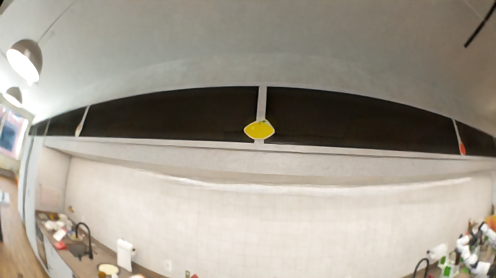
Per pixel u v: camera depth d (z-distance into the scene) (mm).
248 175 1023
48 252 553
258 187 1352
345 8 1055
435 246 928
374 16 1021
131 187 1421
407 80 1605
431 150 674
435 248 855
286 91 840
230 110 828
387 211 1176
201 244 1229
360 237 1141
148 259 1182
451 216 986
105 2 779
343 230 1181
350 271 1050
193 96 877
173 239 1248
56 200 1195
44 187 984
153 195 1383
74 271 525
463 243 423
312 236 1194
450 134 745
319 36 1466
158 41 1556
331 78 1640
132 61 1810
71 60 1343
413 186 1206
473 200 930
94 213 1342
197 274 1139
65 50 1089
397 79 1612
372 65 1670
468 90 1137
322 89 826
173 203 1351
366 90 1572
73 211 1278
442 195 1103
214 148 784
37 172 892
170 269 1149
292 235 1212
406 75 1607
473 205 906
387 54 1416
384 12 927
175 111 857
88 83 2062
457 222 929
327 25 1305
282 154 757
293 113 798
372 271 1012
